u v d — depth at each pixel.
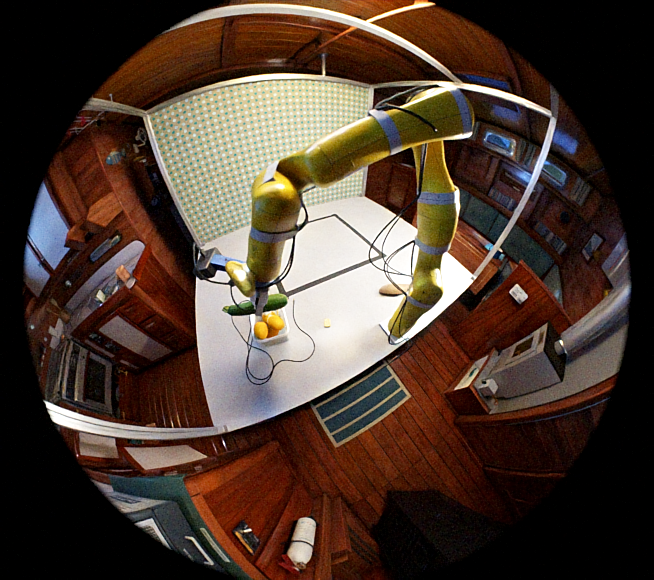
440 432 0.844
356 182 1.406
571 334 0.234
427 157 0.219
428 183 0.243
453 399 0.938
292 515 0.327
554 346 0.328
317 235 1.098
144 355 0.940
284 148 0.919
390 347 0.629
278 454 0.753
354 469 0.752
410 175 2.127
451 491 0.472
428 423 0.911
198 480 0.197
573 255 0.528
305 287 0.825
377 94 1.275
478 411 0.705
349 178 1.343
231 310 0.434
